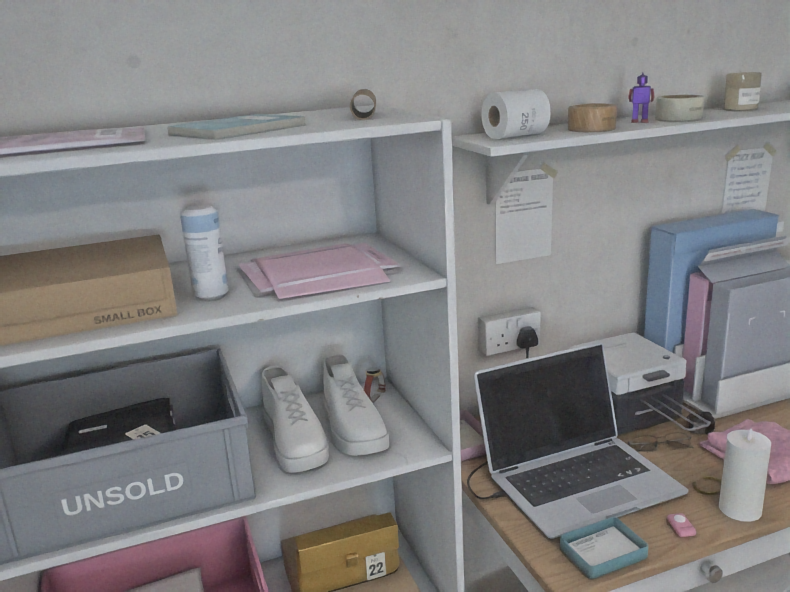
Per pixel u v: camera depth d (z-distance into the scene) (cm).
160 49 128.5
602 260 177.9
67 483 109.8
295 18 135.1
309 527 168.4
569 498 141.8
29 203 126.7
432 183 119.5
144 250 117.9
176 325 107.1
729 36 171.2
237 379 150.7
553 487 145.4
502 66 152.9
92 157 95.8
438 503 144.5
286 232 144.9
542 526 134.3
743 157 183.8
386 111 129.2
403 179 131.8
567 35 156.1
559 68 157.8
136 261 112.0
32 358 100.8
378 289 117.3
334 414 136.9
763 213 180.3
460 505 136.4
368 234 150.3
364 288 118.2
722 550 130.3
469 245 163.2
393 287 117.9
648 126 150.2
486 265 166.4
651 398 164.0
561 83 159.1
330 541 140.6
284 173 141.1
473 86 151.9
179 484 116.5
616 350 171.2
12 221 126.6
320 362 156.4
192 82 132.0
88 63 125.1
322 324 153.9
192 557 155.1
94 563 147.4
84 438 124.9
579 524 134.3
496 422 151.2
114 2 123.8
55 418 135.6
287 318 150.6
